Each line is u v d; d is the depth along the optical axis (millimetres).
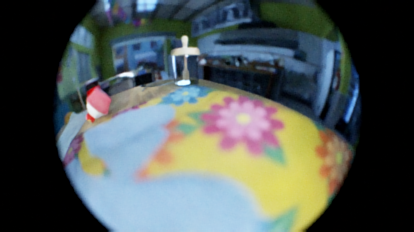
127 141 65
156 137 80
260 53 3014
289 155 58
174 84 308
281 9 1153
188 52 223
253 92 1968
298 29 1207
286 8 951
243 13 1529
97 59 1677
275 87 1504
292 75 2069
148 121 97
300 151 56
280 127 86
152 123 94
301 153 53
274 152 65
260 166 56
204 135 91
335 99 461
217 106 139
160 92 231
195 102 157
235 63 1896
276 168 51
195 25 3133
